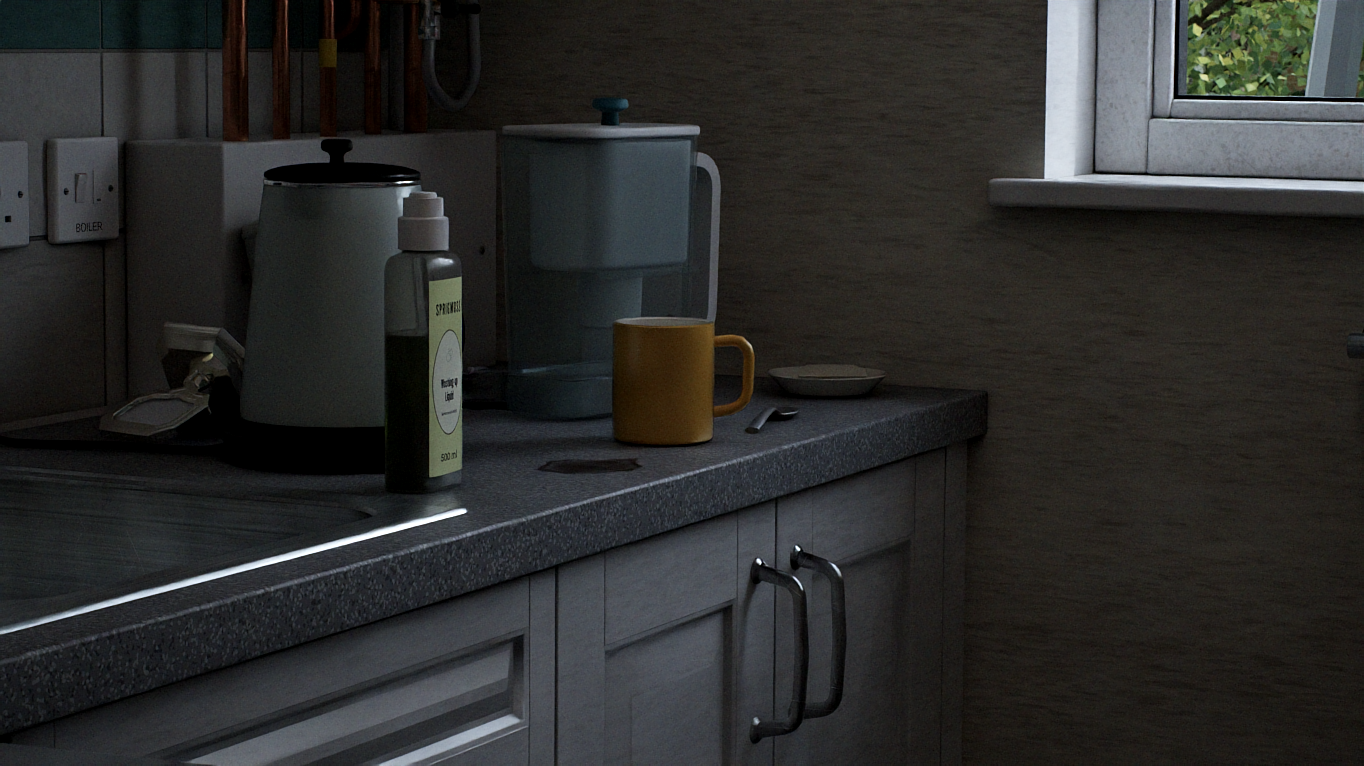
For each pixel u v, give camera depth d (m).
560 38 3.063
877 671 2.736
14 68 2.546
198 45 2.772
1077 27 2.915
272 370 2.346
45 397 2.605
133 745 1.763
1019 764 2.923
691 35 3.001
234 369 2.517
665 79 3.017
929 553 2.827
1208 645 2.831
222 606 1.811
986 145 2.880
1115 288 2.838
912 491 2.783
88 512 2.259
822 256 2.962
